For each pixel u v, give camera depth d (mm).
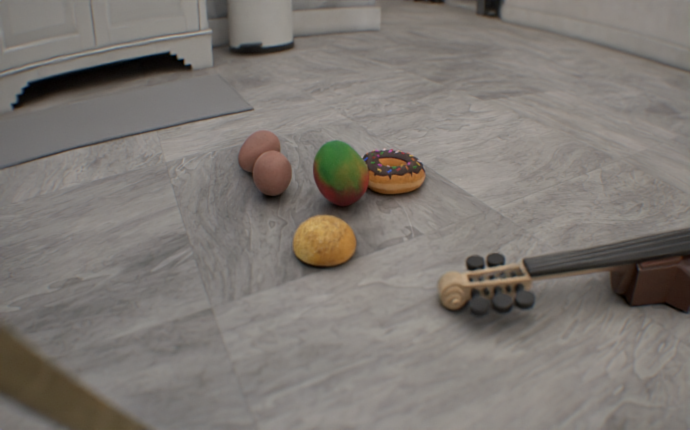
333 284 466
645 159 795
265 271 484
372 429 314
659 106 1212
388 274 480
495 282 414
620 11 2338
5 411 295
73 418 156
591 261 405
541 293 446
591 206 615
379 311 429
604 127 965
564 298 438
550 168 736
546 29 2892
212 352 378
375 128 896
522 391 338
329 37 2095
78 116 1036
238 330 404
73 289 444
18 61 1151
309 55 1648
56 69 1226
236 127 910
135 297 438
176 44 1415
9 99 1171
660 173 735
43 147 842
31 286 443
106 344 377
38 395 139
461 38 2188
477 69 1472
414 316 422
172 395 334
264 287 460
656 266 394
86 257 498
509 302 393
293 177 693
